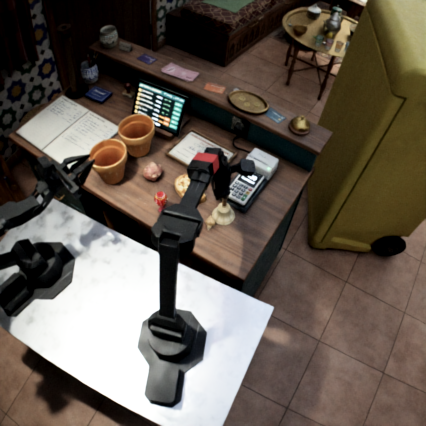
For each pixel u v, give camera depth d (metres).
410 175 1.700
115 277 1.084
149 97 1.355
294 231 2.270
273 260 2.077
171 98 1.342
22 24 1.437
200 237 1.252
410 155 1.554
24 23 1.438
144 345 1.003
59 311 0.979
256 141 1.507
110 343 0.984
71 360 0.924
